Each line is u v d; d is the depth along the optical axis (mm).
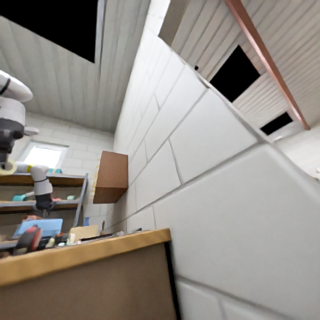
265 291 156
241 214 195
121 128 1879
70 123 2541
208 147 278
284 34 1856
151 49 947
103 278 231
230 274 195
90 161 2253
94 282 222
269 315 150
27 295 180
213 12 1543
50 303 186
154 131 600
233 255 196
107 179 828
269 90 2696
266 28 1766
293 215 145
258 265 166
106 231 1519
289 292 138
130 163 952
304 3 1592
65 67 1765
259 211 175
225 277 201
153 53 875
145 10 1427
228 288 194
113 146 2696
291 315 134
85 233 1039
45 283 194
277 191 161
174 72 507
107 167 884
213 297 214
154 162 538
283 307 140
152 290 257
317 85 2792
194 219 280
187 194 315
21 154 1825
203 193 270
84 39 1544
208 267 231
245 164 202
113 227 1146
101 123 2746
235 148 221
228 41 1811
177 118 423
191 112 358
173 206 360
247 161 200
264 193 173
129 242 280
